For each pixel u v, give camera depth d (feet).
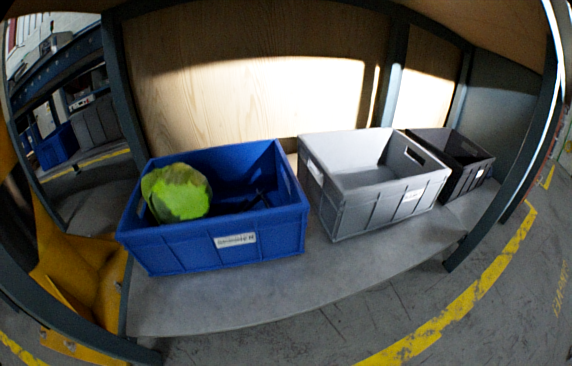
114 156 4.162
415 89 2.830
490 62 1.991
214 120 2.337
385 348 1.409
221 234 1.217
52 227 1.062
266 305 1.273
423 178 1.506
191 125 2.273
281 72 2.201
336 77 2.418
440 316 1.548
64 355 0.741
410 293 1.819
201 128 2.343
